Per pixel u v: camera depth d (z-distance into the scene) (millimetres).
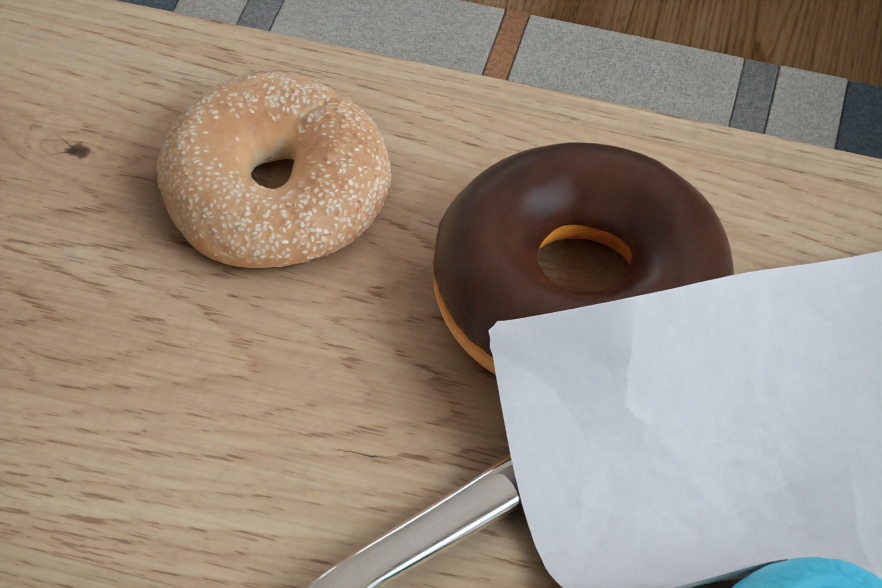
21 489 596
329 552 583
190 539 586
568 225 641
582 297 601
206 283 649
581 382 590
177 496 595
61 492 596
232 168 649
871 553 580
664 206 622
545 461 587
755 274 624
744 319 615
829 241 663
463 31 1310
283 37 724
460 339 614
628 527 587
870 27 1325
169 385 622
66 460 603
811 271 640
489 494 583
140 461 603
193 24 728
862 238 664
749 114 1263
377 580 558
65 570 578
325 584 556
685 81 1282
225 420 613
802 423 612
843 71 1298
